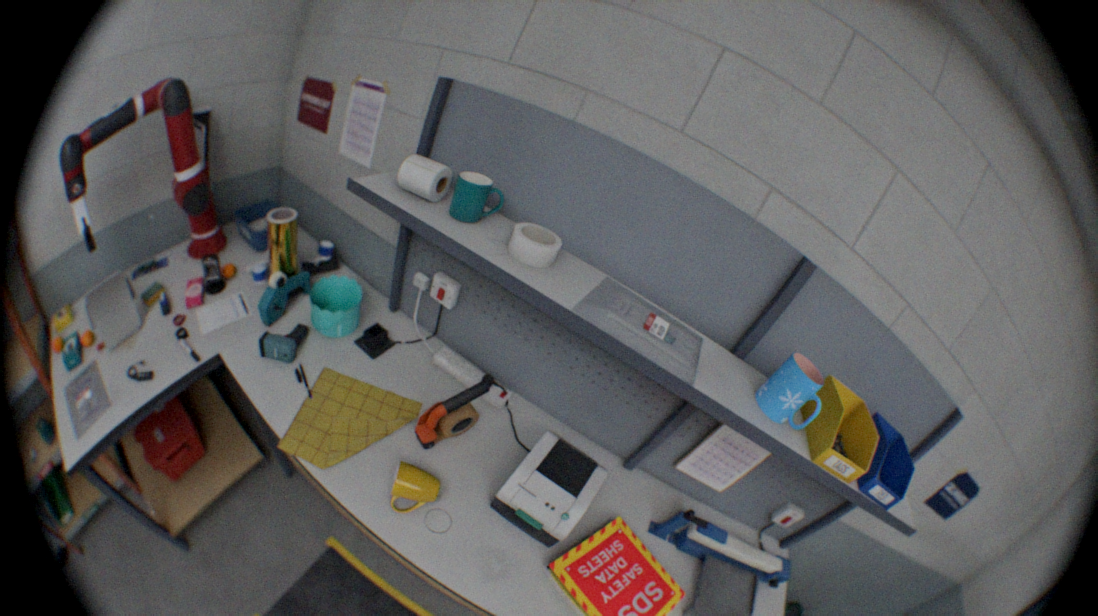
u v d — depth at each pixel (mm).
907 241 509
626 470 1062
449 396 1027
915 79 339
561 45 636
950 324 507
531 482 758
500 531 766
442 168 712
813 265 605
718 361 707
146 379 493
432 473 816
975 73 219
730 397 621
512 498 739
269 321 872
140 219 614
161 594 383
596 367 972
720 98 574
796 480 874
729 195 661
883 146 457
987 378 468
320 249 1111
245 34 614
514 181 824
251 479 1123
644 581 721
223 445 1017
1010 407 424
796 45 446
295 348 847
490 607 600
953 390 545
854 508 825
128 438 653
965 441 551
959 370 521
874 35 342
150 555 472
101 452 283
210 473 890
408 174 705
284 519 1088
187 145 525
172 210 766
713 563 813
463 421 888
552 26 618
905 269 534
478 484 846
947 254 461
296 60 920
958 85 272
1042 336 304
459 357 1110
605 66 630
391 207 679
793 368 578
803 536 909
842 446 605
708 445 914
